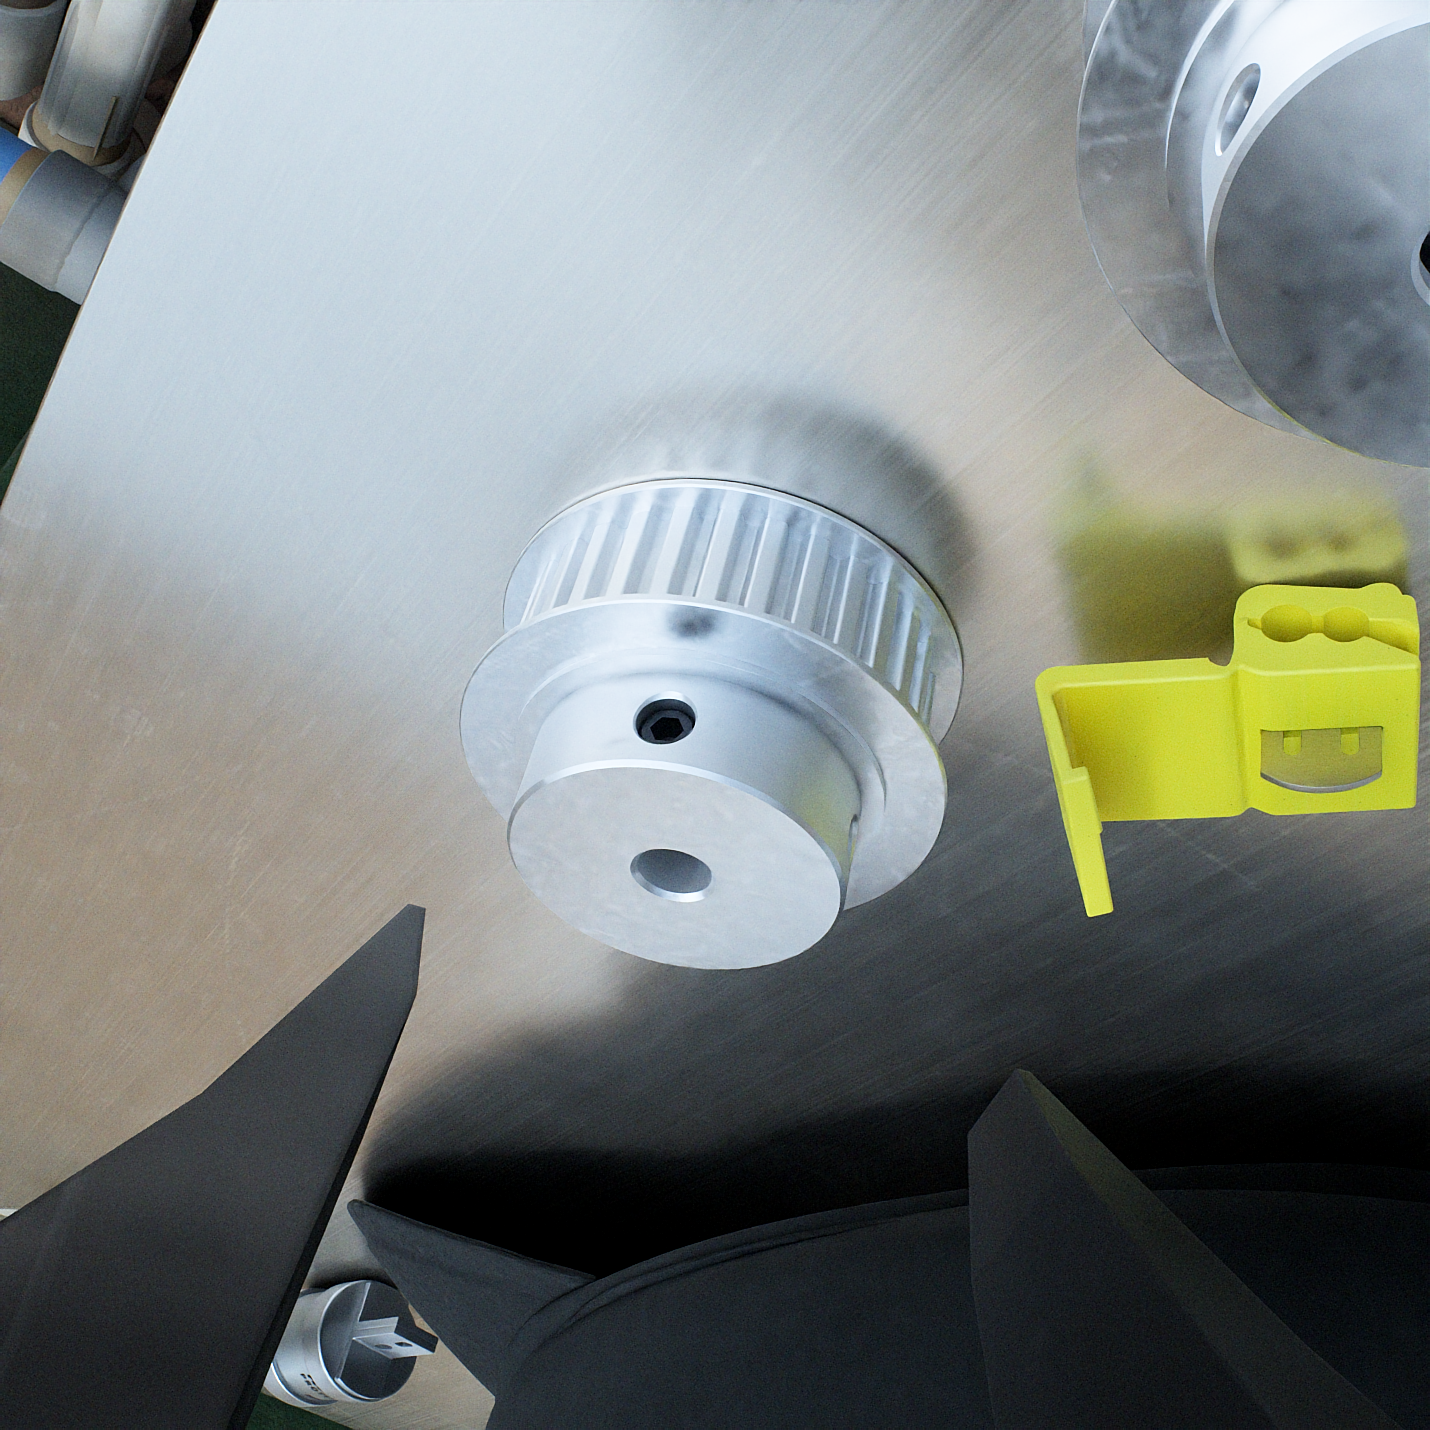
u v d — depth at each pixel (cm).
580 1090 28.0
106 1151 35.2
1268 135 9.6
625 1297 25.9
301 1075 10.4
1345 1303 20.7
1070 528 16.5
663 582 16.4
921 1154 27.4
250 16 13.7
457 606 19.2
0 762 23.7
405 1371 37.5
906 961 23.1
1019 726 18.9
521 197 14.7
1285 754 16.0
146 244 15.9
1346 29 9.2
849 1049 25.2
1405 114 9.3
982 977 23.0
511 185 14.6
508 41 13.5
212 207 15.4
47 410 17.9
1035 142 13.3
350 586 19.3
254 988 27.6
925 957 22.9
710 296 15.2
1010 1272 13.7
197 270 16.0
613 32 13.3
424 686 20.4
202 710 21.7
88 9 72.8
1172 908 21.0
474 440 17.1
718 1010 25.1
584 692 16.7
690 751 15.7
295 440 17.6
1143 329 12.4
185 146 14.9
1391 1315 20.6
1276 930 20.9
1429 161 9.5
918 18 12.7
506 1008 26.3
